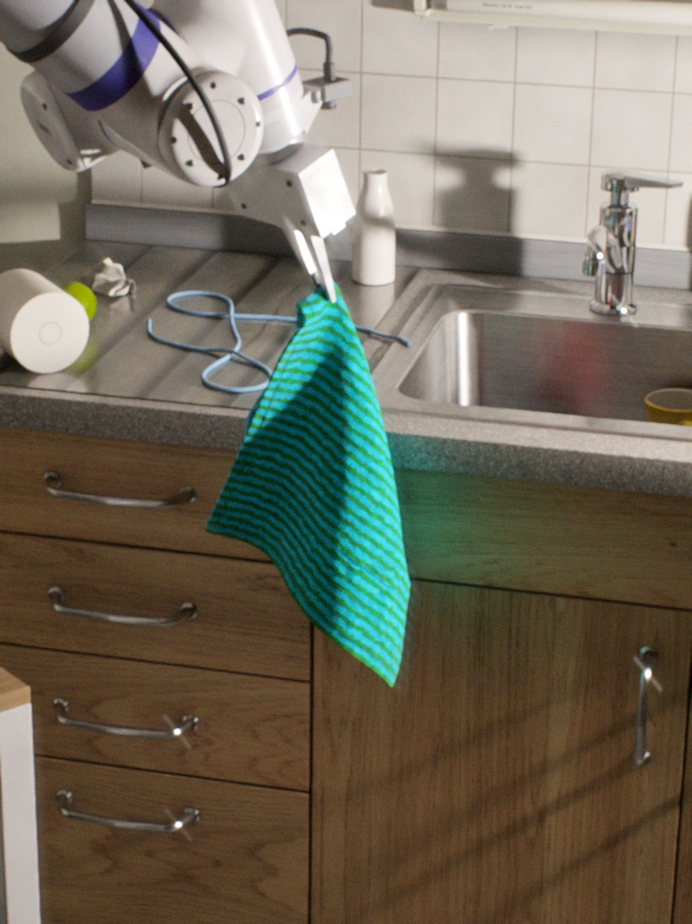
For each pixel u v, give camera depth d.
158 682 2.586
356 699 2.531
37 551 2.564
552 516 2.394
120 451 2.492
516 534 2.412
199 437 2.417
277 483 2.338
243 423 2.399
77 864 2.705
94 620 2.578
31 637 2.607
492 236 2.893
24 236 3.070
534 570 2.421
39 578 2.576
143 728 2.570
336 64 2.868
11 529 2.562
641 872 2.521
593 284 2.871
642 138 2.806
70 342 2.514
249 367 2.542
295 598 2.341
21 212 3.059
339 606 2.316
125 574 2.546
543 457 2.329
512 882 2.567
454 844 2.567
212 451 2.464
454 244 2.906
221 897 2.671
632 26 2.720
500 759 2.514
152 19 1.861
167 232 2.997
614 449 2.322
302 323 2.230
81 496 2.474
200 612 2.540
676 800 2.478
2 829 1.901
